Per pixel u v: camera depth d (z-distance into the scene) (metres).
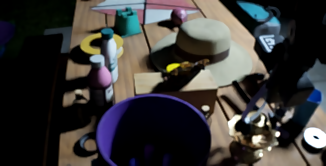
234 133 0.614
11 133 1.046
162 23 1.178
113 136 0.522
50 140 1.585
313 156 0.637
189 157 0.555
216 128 0.713
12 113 1.137
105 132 0.486
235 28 1.173
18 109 1.159
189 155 0.553
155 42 1.048
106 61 0.790
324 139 0.660
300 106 0.683
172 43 1.023
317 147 0.644
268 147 0.578
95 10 1.265
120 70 0.899
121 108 0.514
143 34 1.095
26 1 3.321
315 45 0.344
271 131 0.623
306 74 0.400
